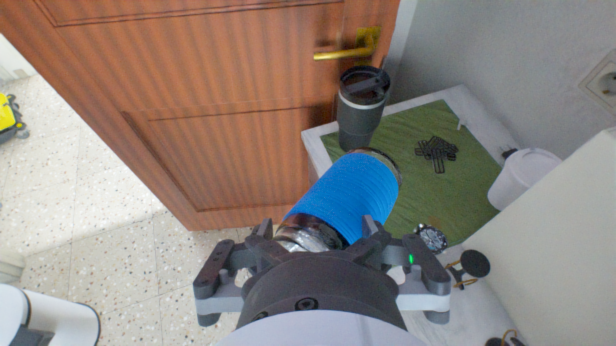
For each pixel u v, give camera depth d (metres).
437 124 0.741
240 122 0.876
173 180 1.118
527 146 0.706
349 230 0.252
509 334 0.497
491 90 0.756
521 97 0.683
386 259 0.210
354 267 0.132
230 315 1.307
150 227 1.551
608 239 0.321
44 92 2.161
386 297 0.124
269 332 0.081
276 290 0.118
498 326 0.504
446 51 0.863
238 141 0.948
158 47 0.654
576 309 0.383
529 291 0.450
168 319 1.312
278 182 1.175
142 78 0.719
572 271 0.372
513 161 0.534
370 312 0.104
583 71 0.551
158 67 0.696
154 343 1.265
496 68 0.723
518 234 0.436
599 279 0.343
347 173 0.296
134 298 1.366
